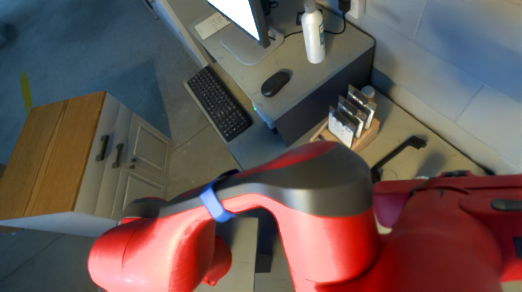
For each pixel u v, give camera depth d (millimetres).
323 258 227
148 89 2768
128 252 341
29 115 1801
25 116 3125
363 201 227
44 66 3503
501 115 660
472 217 239
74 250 2148
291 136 988
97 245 385
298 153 245
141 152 1946
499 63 582
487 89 647
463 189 305
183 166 2229
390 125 967
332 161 227
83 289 1979
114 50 3242
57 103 1777
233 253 1077
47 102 3133
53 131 1660
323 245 225
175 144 2354
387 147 935
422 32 701
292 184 224
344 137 889
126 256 340
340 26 923
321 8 986
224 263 1023
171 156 2308
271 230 1797
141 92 2776
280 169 242
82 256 2104
